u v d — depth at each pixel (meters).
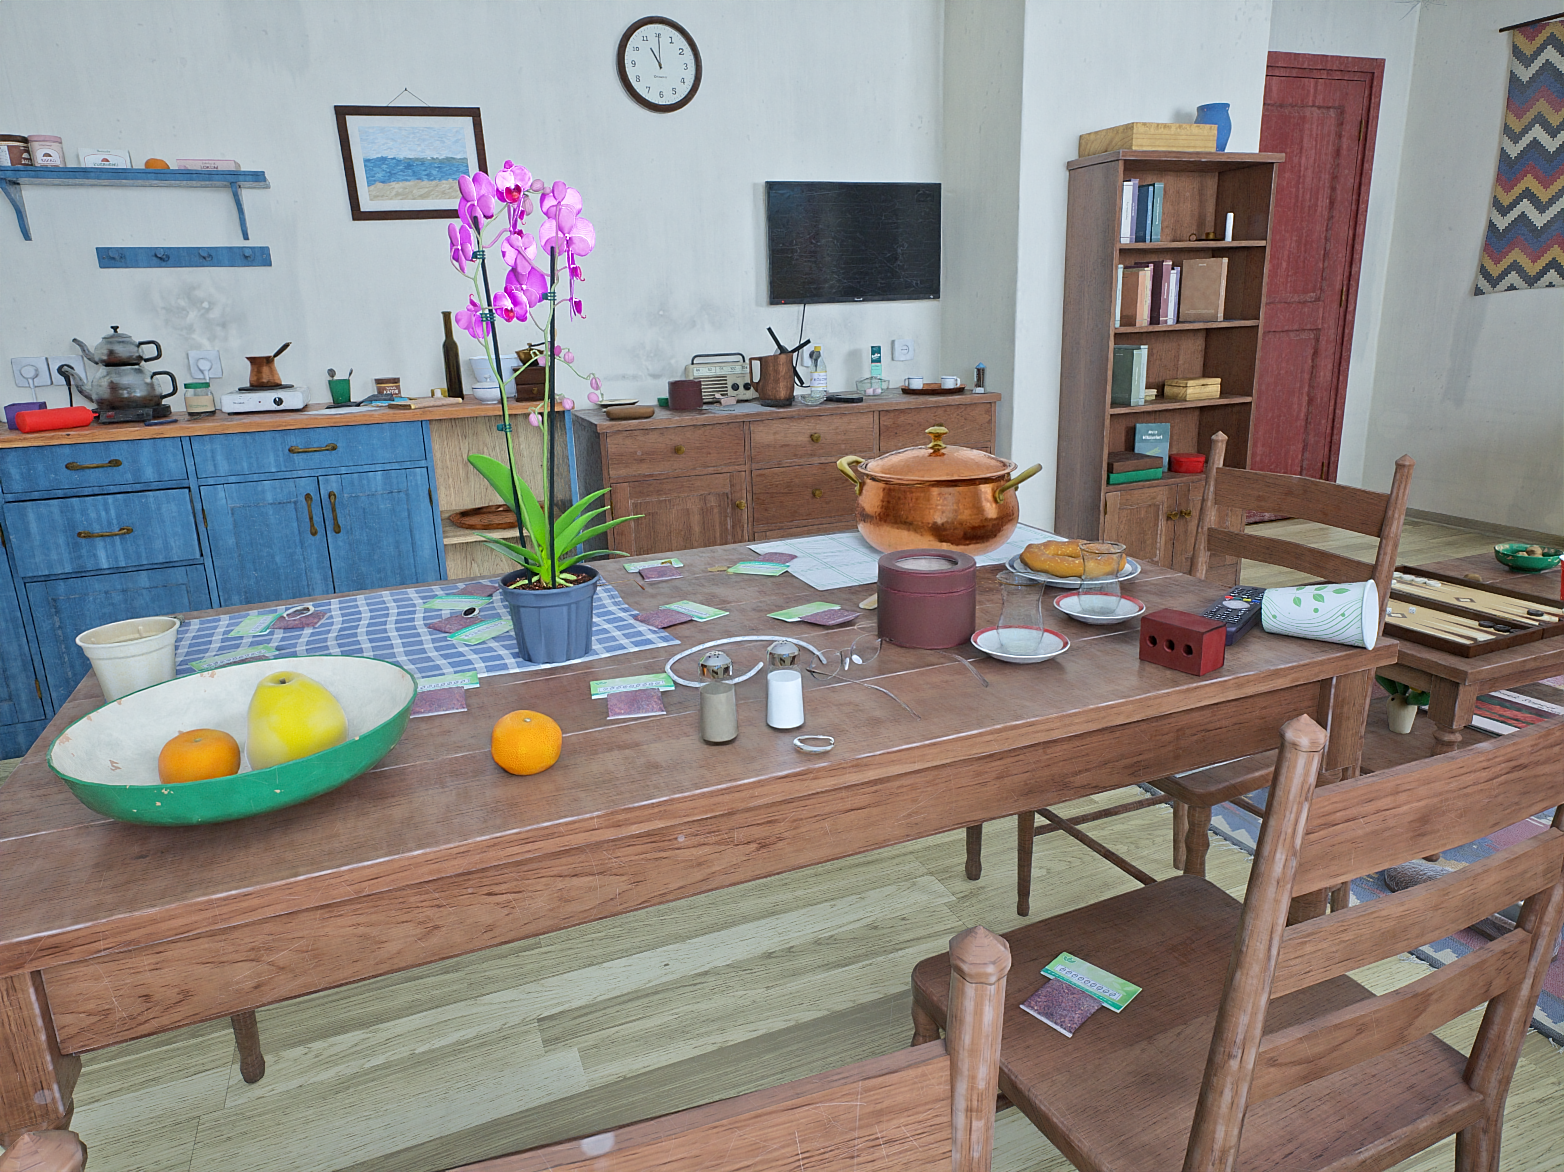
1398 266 4.892
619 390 3.665
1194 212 3.792
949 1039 0.441
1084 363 3.603
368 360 3.331
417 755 0.959
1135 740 1.093
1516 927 0.862
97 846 0.814
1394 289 4.924
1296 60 4.452
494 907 0.854
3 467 2.616
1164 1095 0.913
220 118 3.031
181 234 3.060
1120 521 3.676
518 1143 1.444
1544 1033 1.589
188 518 2.773
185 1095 1.556
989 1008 0.426
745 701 1.062
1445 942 1.809
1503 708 2.403
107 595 2.775
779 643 0.973
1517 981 0.855
